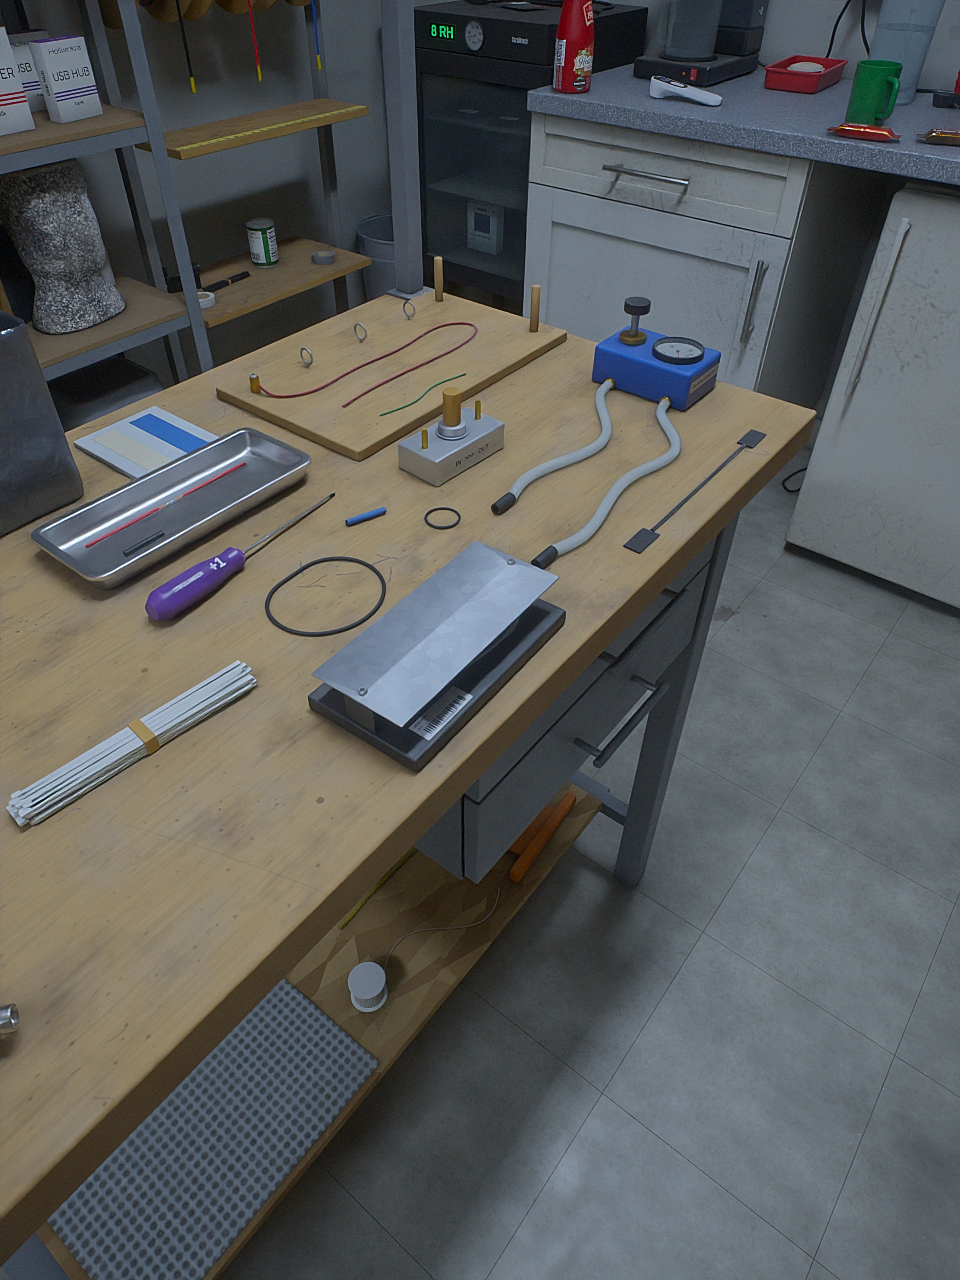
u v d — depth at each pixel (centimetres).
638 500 71.6
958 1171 109.9
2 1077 37.4
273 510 70.1
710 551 90.5
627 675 85.7
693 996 126.7
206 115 222.3
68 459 68.5
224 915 43.2
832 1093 116.8
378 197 281.5
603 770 158.1
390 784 49.4
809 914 136.7
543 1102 115.7
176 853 45.8
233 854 45.8
